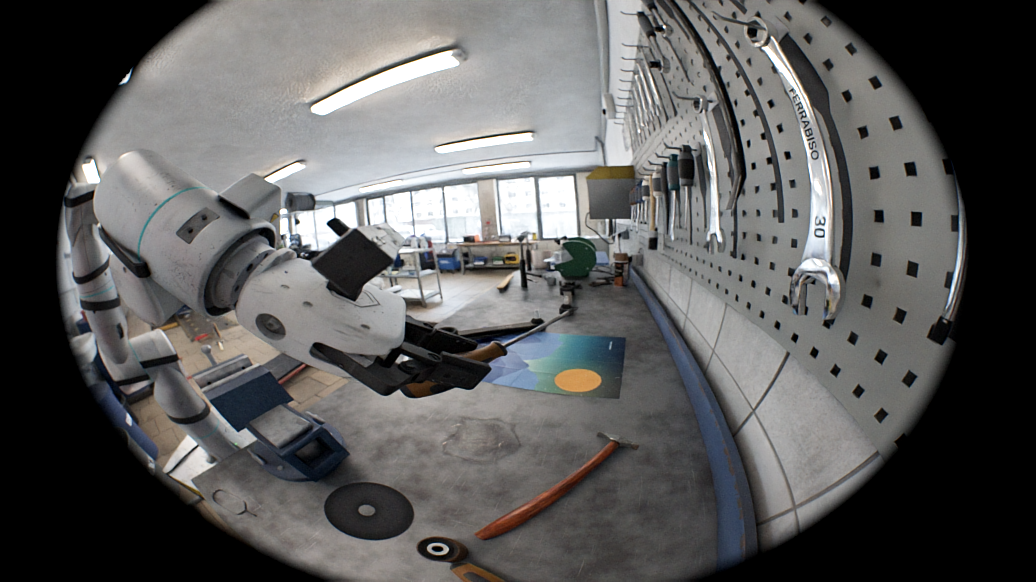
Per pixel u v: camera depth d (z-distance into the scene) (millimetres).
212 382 207
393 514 144
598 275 1520
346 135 2173
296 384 1392
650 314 839
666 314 698
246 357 289
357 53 851
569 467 253
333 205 6682
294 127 1626
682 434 279
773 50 71
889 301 56
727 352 338
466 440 326
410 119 2079
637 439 293
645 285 1040
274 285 112
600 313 899
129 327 1262
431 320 2907
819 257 116
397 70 1090
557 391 462
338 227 129
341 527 92
